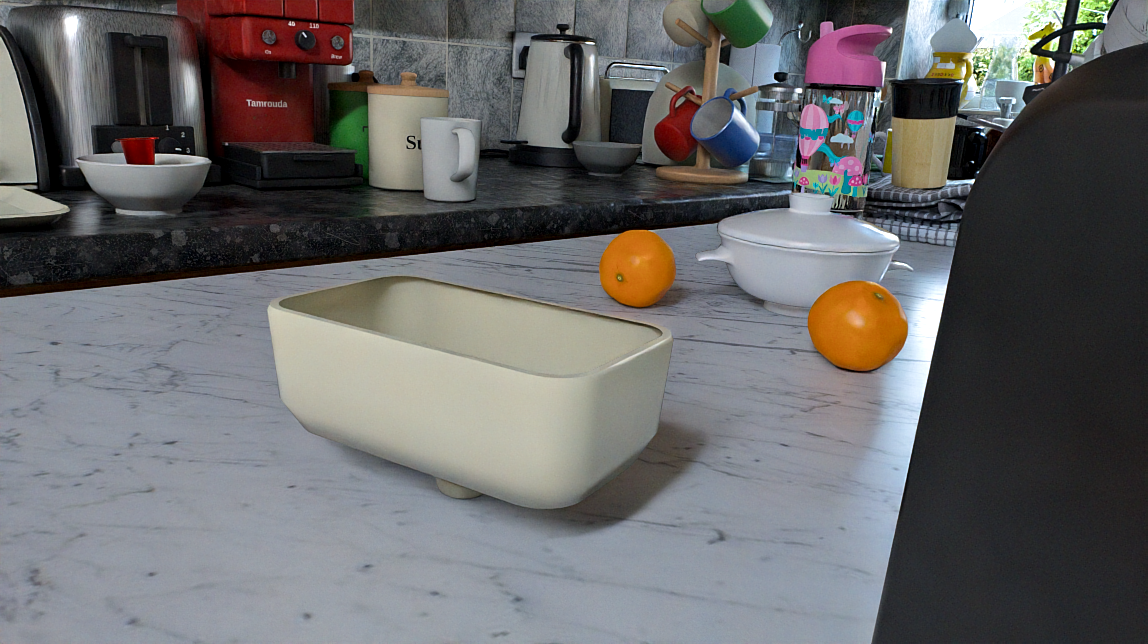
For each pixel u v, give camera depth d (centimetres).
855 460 41.1
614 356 35.7
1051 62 212.4
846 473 39.7
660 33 193.8
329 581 29.0
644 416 32.1
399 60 152.0
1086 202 16.4
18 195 80.4
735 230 65.2
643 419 32.0
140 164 81.0
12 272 67.0
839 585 30.5
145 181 78.0
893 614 21.0
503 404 28.3
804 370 54.3
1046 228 17.2
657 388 32.5
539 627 27.1
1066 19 121.7
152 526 31.8
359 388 31.8
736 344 59.1
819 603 29.3
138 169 77.1
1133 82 15.9
